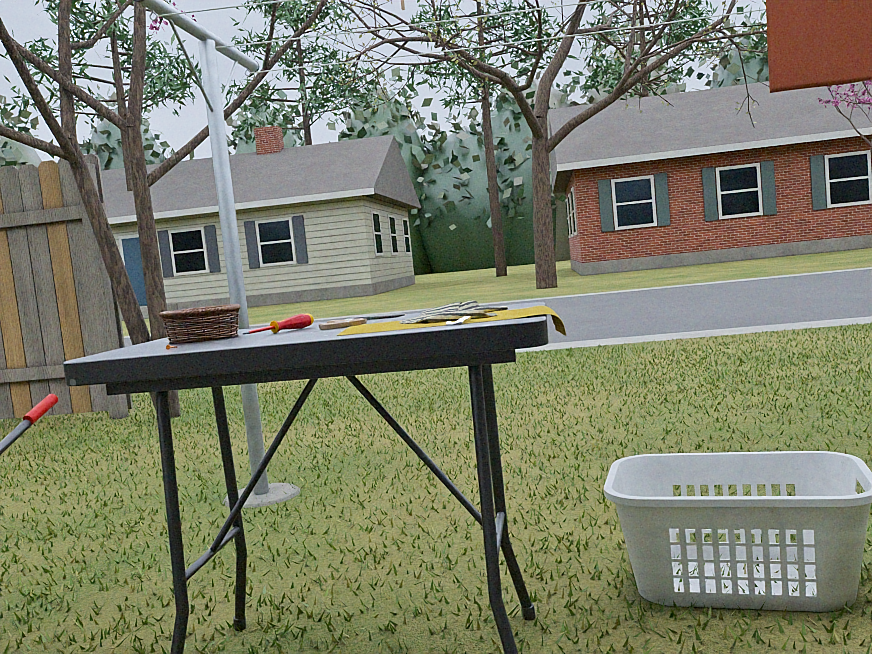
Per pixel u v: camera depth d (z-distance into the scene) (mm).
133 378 1479
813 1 2307
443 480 1668
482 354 1446
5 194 5524
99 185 5427
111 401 5432
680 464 2123
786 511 1728
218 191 3028
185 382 1528
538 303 1809
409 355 1405
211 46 2985
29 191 5499
